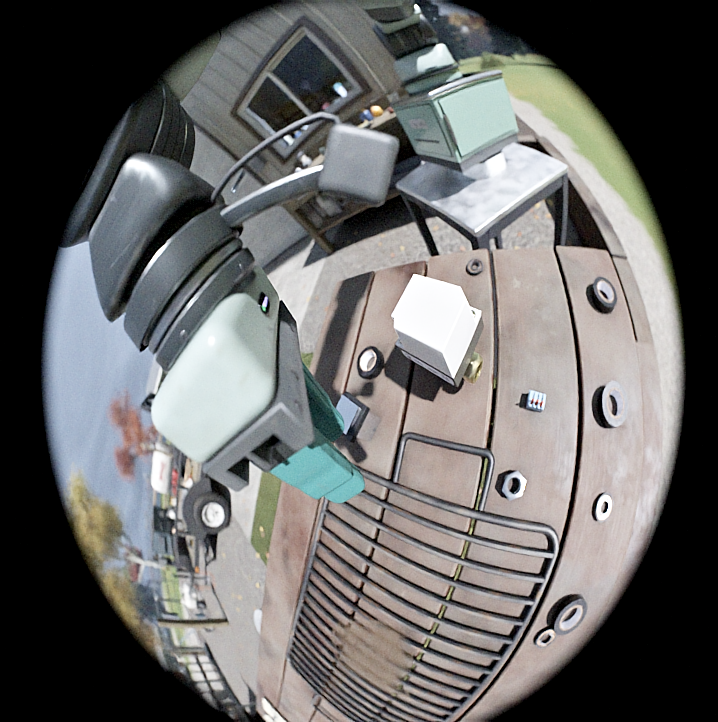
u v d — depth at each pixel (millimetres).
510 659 79
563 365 203
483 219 328
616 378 133
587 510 119
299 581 335
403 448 308
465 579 191
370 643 197
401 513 275
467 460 257
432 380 331
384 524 293
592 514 111
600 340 163
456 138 267
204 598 1979
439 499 255
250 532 1628
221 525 1807
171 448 5328
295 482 102
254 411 58
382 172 52
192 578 1709
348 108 1159
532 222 944
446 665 127
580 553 100
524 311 263
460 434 276
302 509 399
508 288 290
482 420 263
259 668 255
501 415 248
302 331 2090
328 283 2109
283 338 96
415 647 163
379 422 363
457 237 1310
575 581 85
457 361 201
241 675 860
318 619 265
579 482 143
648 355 166
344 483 124
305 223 1944
